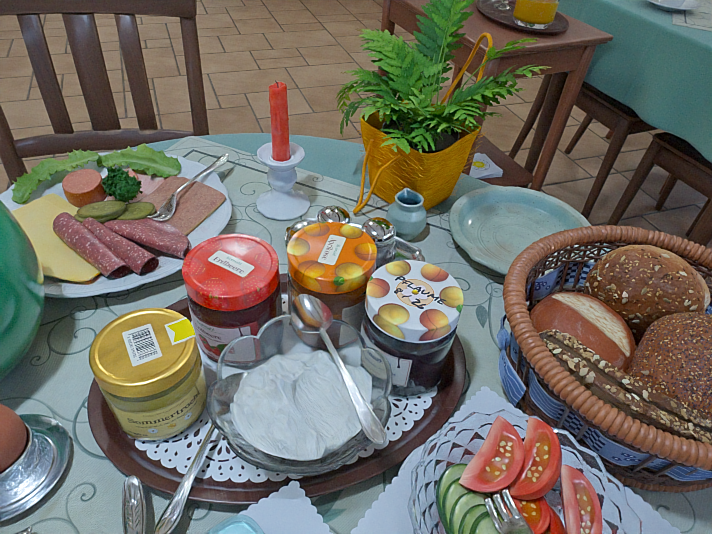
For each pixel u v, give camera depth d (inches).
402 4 57.65
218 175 25.16
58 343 17.15
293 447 12.64
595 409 12.48
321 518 12.62
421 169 21.19
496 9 55.40
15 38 112.87
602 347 15.66
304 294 15.61
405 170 21.82
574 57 52.84
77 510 13.29
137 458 14.06
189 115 91.39
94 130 37.59
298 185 24.95
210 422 15.15
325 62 113.52
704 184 53.20
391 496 13.09
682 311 16.14
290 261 15.49
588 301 16.96
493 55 19.24
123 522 12.43
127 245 18.76
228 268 15.08
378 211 23.77
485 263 19.97
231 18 131.60
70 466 14.12
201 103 37.01
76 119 87.83
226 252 15.61
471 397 15.43
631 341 16.15
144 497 12.92
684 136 48.68
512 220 23.34
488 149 69.67
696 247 17.41
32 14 32.61
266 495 13.32
